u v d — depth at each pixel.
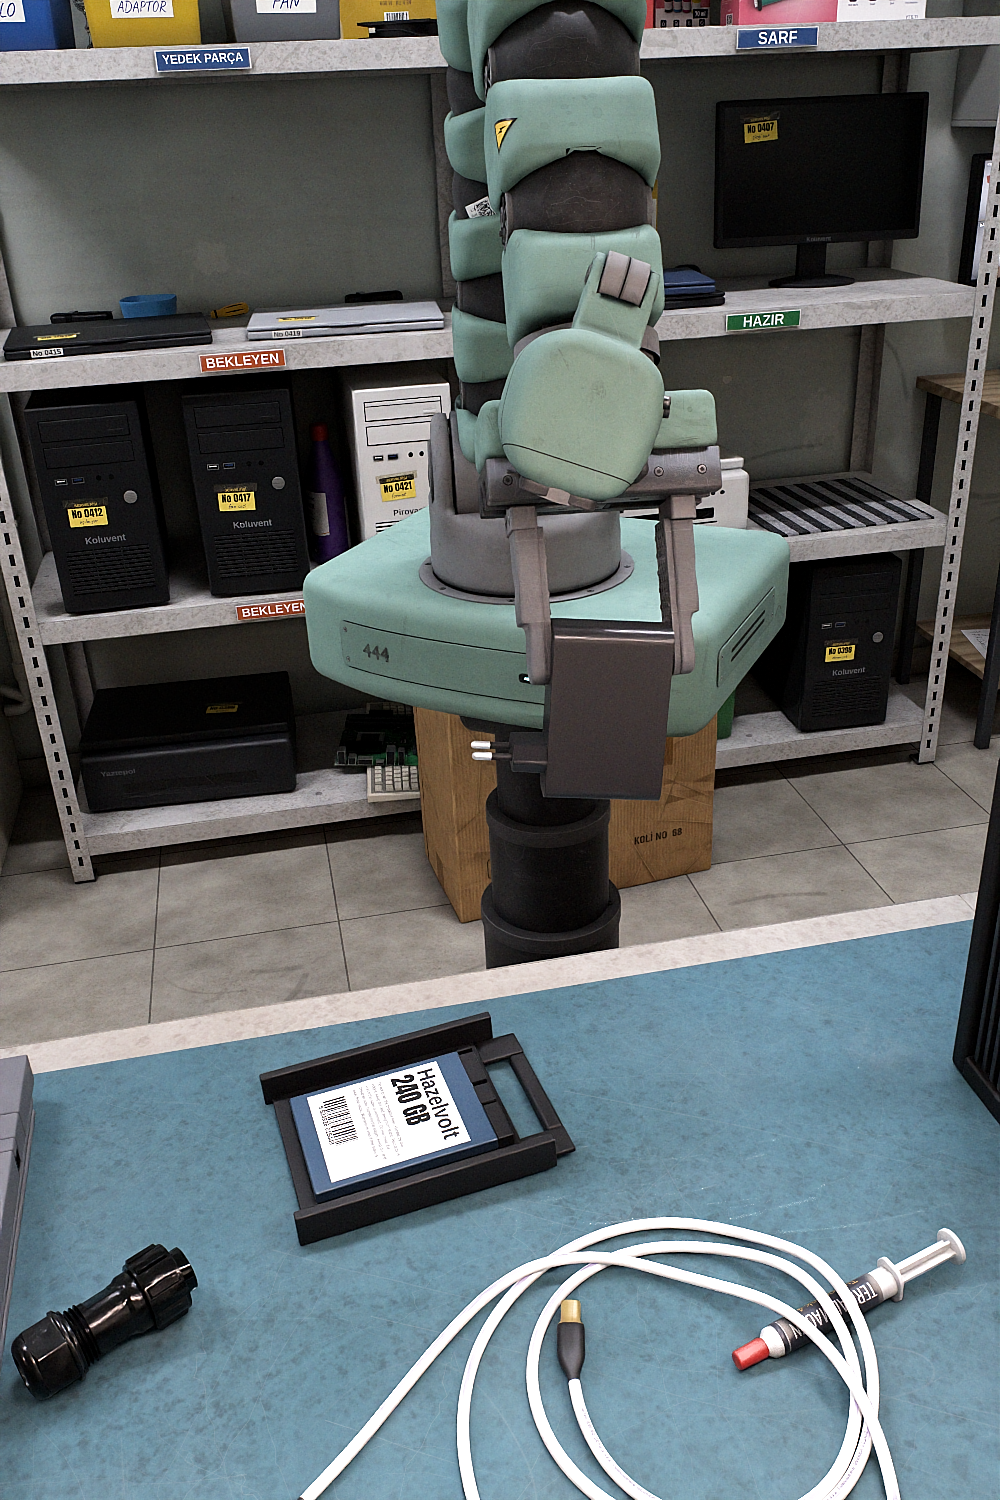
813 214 2.417
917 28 2.089
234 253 2.441
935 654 2.634
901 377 2.835
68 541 2.182
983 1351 0.523
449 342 2.156
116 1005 2.118
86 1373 0.531
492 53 0.598
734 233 2.419
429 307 2.253
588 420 0.504
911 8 2.157
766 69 2.493
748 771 2.757
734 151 2.363
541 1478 0.483
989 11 2.434
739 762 2.655
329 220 2.450
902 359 2.817
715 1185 0.609
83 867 2.445
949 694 3.063
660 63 2.430
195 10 1.906
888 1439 0.491
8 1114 0.629
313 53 1.926
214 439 2.165
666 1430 0.498
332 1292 0.563
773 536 1.147
